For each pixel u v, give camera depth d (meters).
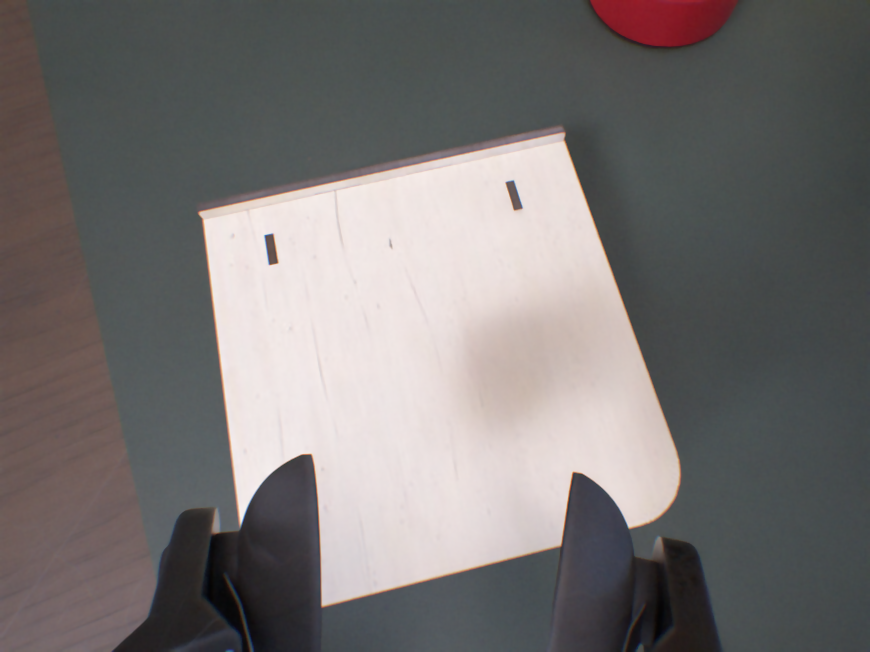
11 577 0.216
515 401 0.196
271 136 0.274
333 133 0.274
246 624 0.085
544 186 0.222
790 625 0.205
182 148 0.273
